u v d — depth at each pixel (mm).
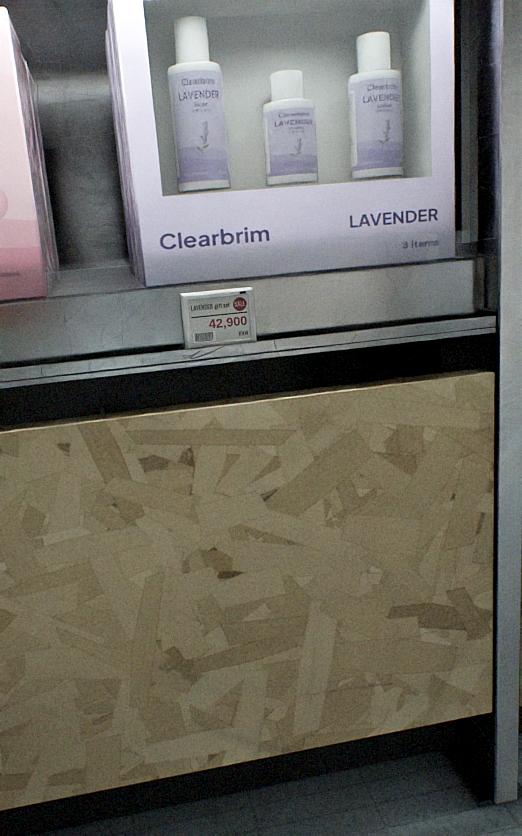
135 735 515
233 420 475
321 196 484
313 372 890
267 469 487
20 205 450
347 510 505
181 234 473
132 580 488
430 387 495
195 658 510
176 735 521
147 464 472
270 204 479
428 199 498
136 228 486
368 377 709
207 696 519
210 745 528
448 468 512
